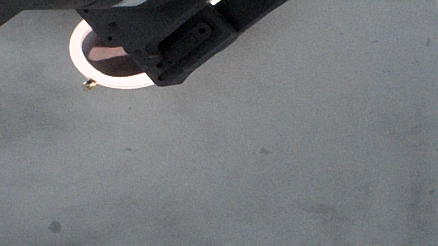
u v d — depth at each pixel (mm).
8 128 624
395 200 619
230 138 625
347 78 634
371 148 625
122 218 614
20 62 633
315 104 630
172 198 617
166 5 459
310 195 619
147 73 489
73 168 620
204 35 471
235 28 470
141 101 629
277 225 615
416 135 627
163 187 618
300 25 641
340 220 616
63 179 618
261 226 614
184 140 624
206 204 617
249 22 466
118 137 624
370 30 641
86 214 614
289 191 619
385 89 633
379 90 633
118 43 480
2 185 617
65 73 632
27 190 616
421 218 617
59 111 627
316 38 639
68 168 620
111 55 539
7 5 336
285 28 640
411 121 629
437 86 634
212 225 614
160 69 485
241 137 625
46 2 384
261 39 639
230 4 470
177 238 612
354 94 632
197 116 628
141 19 466
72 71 632
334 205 618
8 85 630
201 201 617
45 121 626
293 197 618
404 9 644
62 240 611
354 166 623
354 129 628
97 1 411
